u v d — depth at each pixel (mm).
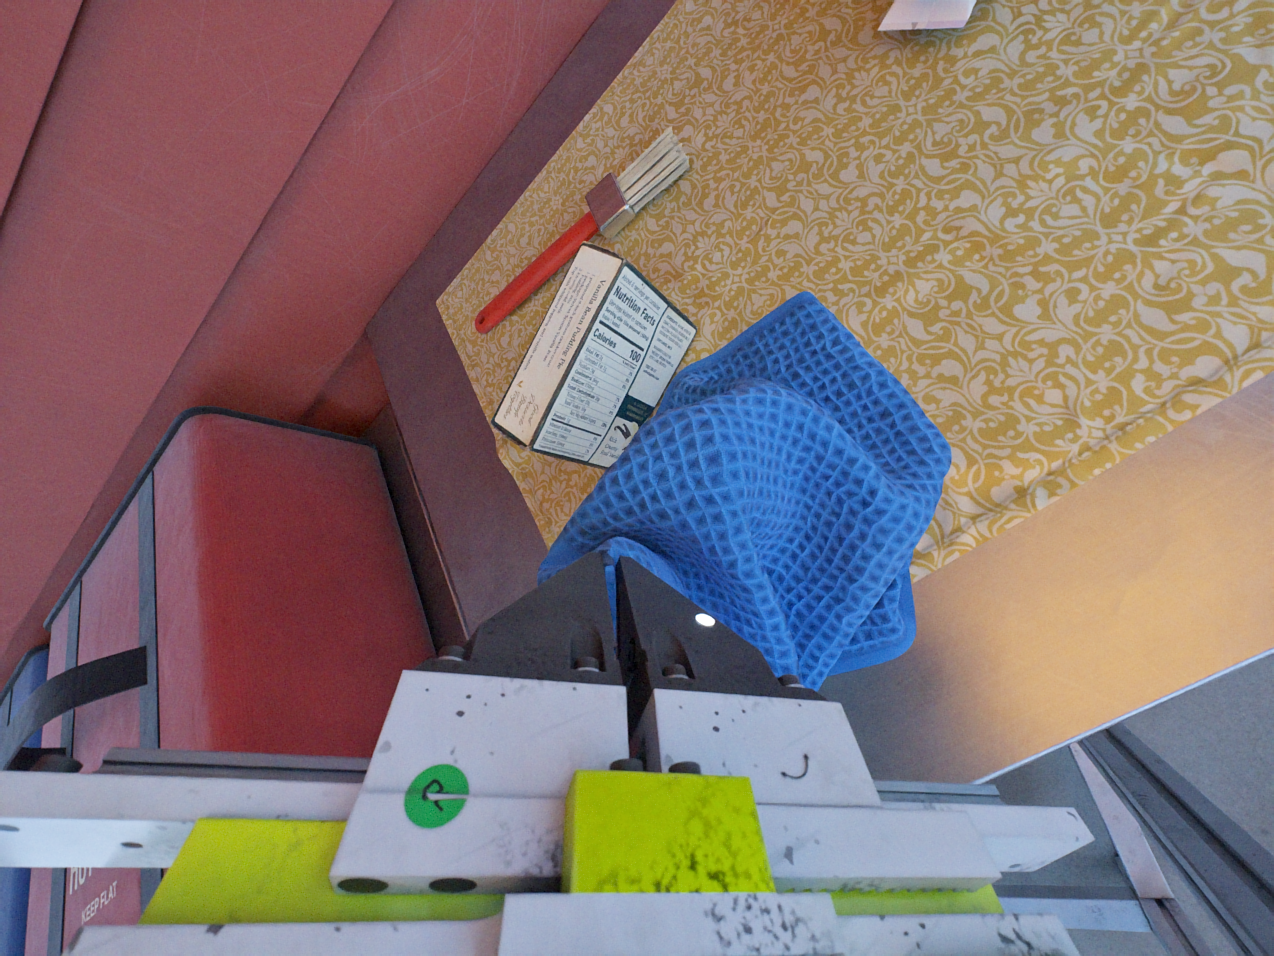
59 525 560
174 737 365
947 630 220
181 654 384
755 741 95
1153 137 211
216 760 86
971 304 236
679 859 67
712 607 222
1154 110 212
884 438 233
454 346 450
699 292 319
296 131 392
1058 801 821
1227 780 730
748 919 64
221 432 472
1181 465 190
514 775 81
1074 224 220
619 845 67
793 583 240
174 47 334
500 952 56
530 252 415
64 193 364
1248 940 234
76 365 449
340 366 583
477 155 468
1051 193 227
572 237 373
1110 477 200
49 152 346
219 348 501
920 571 229
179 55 337
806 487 221
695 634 125
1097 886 710
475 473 405
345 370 590
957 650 217
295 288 489
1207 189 199
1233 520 181
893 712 226
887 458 227
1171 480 191
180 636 391
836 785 92
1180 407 193
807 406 207
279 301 491
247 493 452
